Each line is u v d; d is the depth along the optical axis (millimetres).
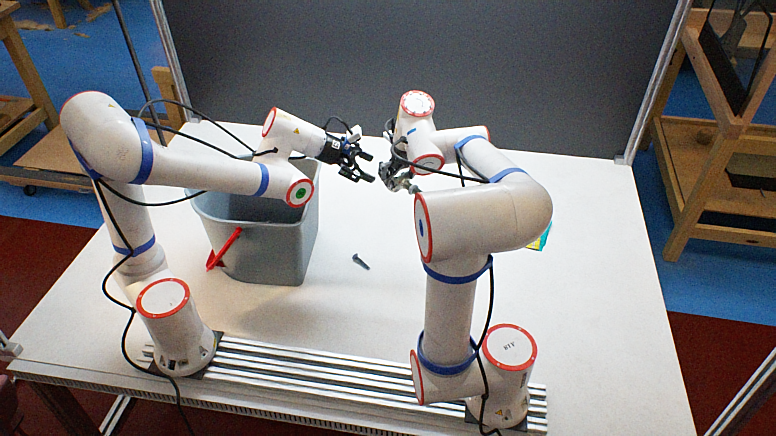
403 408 1298
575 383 1377
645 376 1392
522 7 1742
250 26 1945
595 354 1439
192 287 1608
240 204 1732
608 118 1946
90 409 2191
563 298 1575
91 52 4444
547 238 1753
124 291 1333
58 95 3954
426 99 1294
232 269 1589
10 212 3043
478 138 1198
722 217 3000
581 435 1280
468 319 1023
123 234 1231
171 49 2033
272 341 1470
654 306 1554
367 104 2076
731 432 1114
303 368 1376
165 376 1333
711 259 2774
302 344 1463
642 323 1511
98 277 1637
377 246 1728
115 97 3935
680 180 2834
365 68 1977
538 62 1852
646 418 1311
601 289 1599
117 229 1169
